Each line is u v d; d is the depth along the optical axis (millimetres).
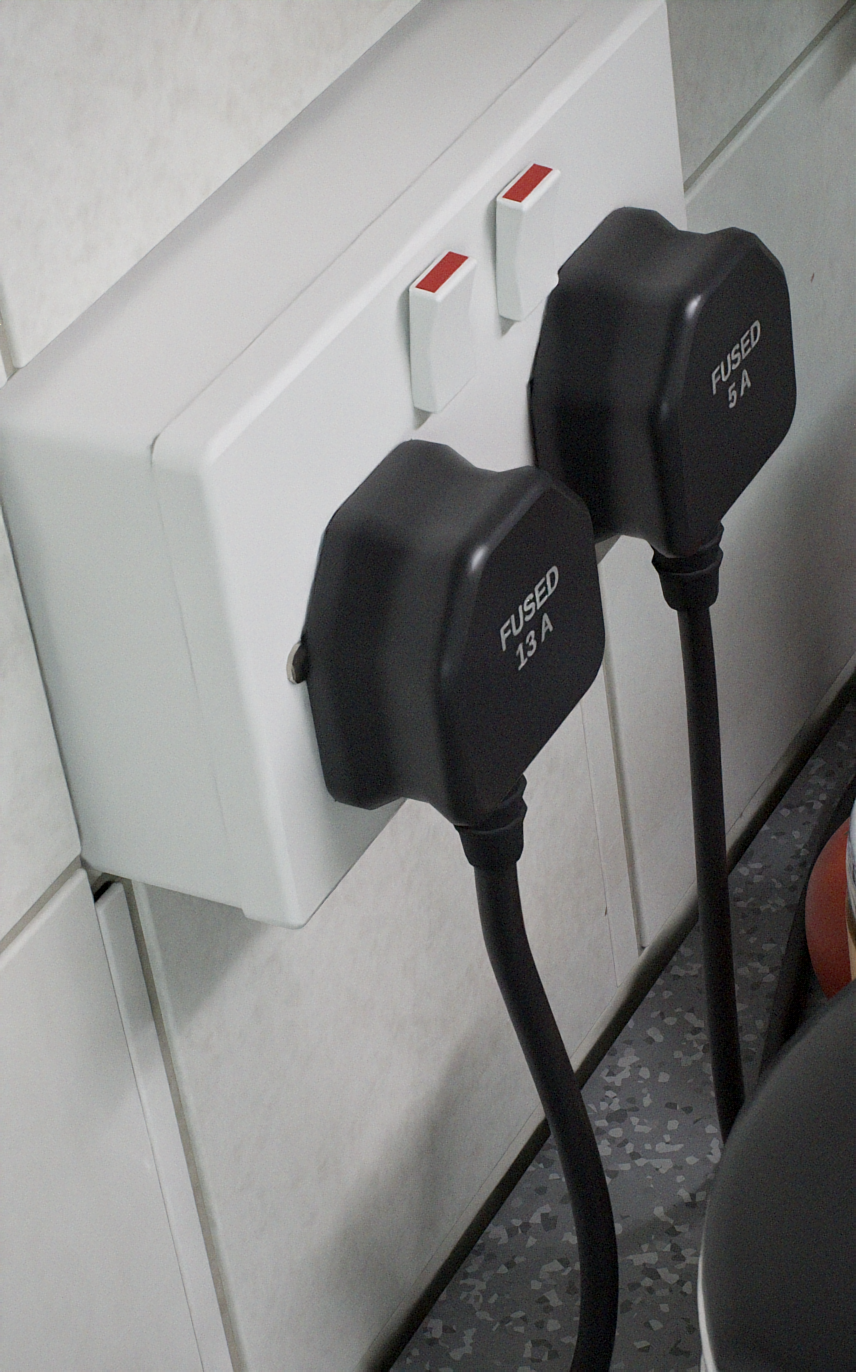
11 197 484
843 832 689
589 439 555
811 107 721
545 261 543
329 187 533
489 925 551
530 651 515
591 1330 617
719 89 681
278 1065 598
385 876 620
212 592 488
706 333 549
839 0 724
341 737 511
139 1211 567
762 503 739
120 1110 556
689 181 681
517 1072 685
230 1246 596
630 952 723
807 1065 382
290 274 513
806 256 734
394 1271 653
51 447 489
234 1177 592
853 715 792
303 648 505
